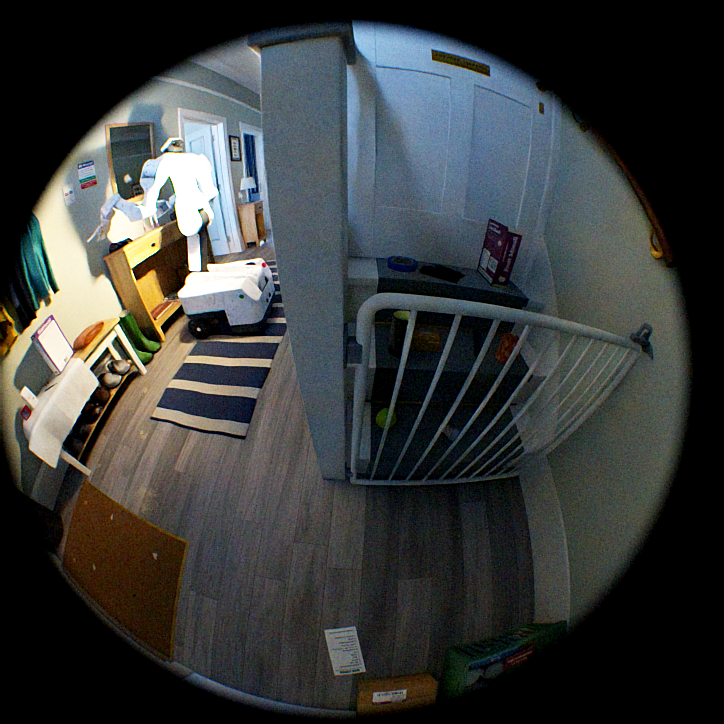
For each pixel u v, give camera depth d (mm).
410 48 217
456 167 564
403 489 827
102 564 405
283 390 1184
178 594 453
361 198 703
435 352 773
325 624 464
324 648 392
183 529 659
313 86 117
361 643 408
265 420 1055
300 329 358
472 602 470
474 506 746
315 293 312
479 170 555
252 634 405
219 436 983
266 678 265
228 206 2496
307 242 260
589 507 376
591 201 333
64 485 596
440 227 747
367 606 514
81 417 845
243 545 656
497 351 744
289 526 726
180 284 1869
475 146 488
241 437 981
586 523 361
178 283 1837
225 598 494
